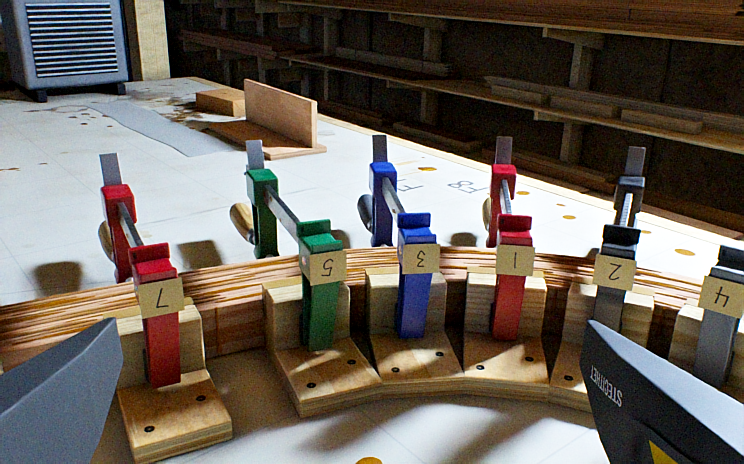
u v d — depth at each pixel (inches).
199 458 18.56
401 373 21.39
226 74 199.79
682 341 21.65
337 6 128.45
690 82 92.45
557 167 103.79
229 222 35.77
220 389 21.61
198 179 42.91
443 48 128.46
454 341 24.66
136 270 18.49
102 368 4.57
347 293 22.84
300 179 43.29
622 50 99.39
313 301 20.81
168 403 19.71
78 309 22.26
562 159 107.87
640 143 100.34
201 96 63.89
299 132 50.15
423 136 127.20
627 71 99.49
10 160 46.30
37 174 43.33
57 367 4.02
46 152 48.43
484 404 21.10
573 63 102.42
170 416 19.15
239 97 62.16
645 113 86.57
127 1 77.90
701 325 19.75
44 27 64.28
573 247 33.33
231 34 180.23
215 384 21.86
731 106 88.85
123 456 18.58
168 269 18.08
